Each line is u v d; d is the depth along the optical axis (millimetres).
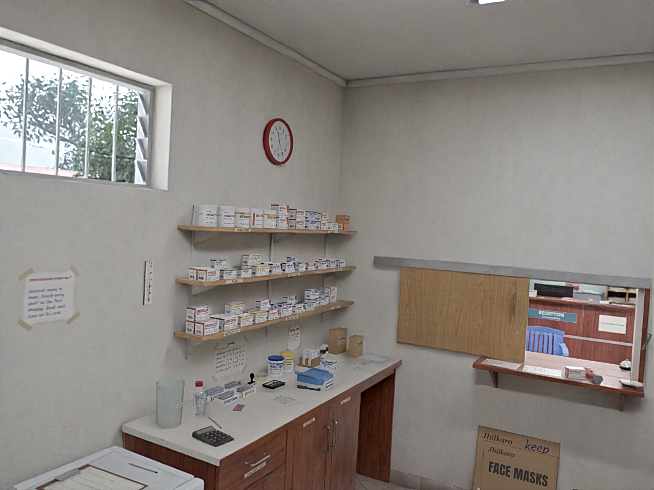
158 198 2416
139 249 2338
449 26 2717
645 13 2414
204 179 2674
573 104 3147
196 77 2579
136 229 2316
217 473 2034
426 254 3605
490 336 3361
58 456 2045
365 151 3830
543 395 3236
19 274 1869
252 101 2975
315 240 3688
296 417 2493
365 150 3830
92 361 2158
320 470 2758
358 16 2651
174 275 2533
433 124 3578
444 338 3510
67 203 2017
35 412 1952
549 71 3213
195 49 2560
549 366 3208
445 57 3215
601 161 3075
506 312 3312
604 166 3067
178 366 2593
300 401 2709
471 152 3451
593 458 3098
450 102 3519
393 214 3724
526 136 3281
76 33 2003
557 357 3455
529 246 3275
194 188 2616
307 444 2614
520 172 3300
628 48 2877
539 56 3098
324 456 2788
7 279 1833
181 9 2464
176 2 2434
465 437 3475
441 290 3519
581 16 2494
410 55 3214
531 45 2924
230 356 2942
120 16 2172
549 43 2876
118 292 2252
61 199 1994
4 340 1836
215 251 2781
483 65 3330
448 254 3530
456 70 3459
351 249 3889
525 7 2432
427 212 3601
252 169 3015
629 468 3004
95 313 2158
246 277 2731
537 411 3253
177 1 2439
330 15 2657
